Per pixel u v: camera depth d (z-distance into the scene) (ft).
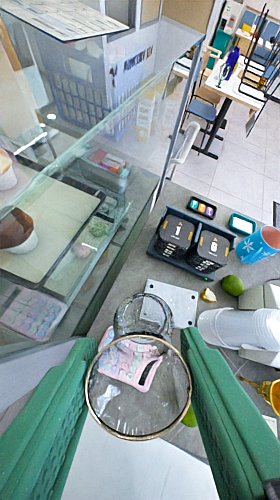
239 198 7.055
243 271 1.854
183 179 6.875
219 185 7.173
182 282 1.651
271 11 10.803
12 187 1.057
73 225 1.025
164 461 1.187
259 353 1.225
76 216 1.056
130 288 1.523
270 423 1.279
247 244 1.775
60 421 0.182
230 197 6.967
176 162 2.370
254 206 7.020
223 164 7.934
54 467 0.176
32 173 1.135
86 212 1.084
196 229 1.526
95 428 1.191
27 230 0.776
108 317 1.381
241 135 9.592
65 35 0.616
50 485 0.167
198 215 2.093
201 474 1.195
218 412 0.174
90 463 1.113
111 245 2.479
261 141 9.759
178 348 1.384
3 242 0.722
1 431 2.928
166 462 1.186
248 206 6.942
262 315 0.906
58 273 1.488
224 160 8.102
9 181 1.008
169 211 1.553
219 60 6.958
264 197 7.434
